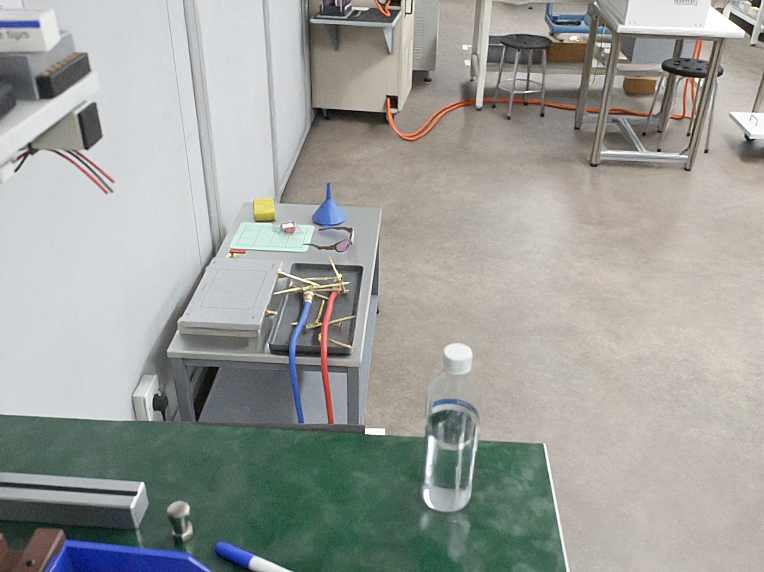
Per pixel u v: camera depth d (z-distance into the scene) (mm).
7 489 859
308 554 837
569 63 4966
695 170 3927
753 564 1785
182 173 2064
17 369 1241
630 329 2635
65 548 751
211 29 2281
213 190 2347
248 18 2754
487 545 853
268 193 3275
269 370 2259
